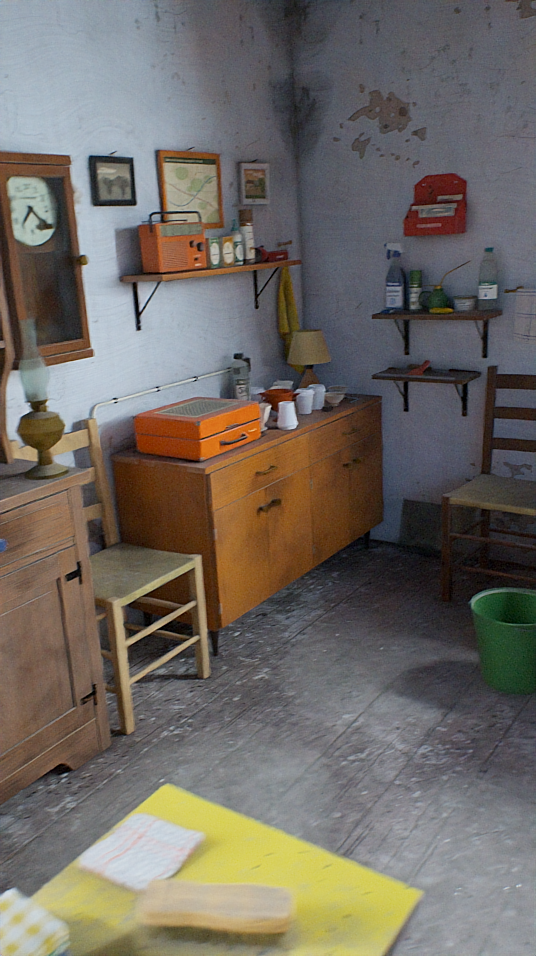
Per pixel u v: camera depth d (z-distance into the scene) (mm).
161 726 2695
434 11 3345
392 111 3541
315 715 2709
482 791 2315
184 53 3159
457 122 3403
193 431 2870
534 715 2649
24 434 2250
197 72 3228
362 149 3659
